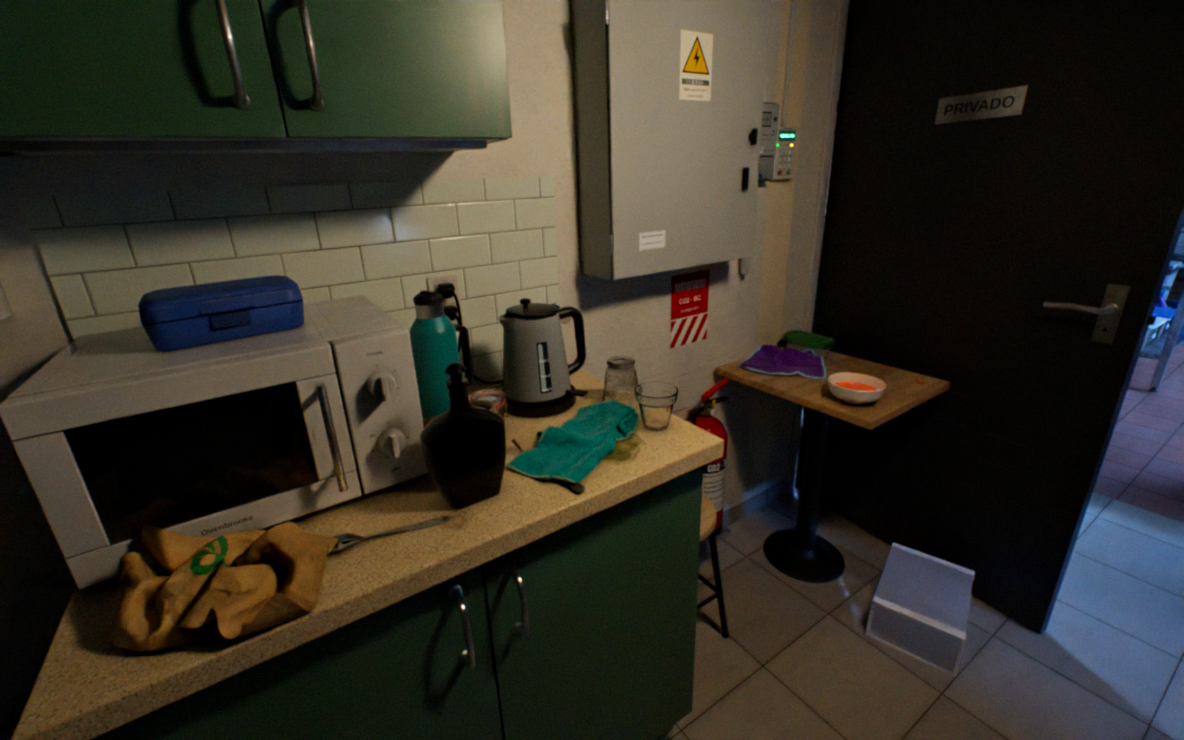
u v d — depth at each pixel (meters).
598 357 1.516
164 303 0.709
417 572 0.667
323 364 0.728
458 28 0.803
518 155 1.223
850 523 2.088
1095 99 1.230
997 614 1.634
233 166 0.933
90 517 0.626
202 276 0.943
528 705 0.908
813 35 1.664
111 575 0.653
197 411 0.666
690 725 1.347
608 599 0.954
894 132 1.658
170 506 0.677
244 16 0.661
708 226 1.418
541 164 1.261
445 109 0.823
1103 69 1.209
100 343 0.788
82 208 0.834
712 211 1.412
